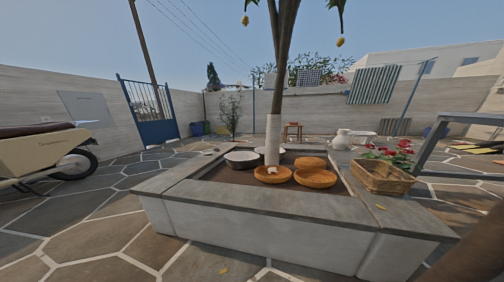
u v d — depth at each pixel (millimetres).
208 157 1301
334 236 601
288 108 4168
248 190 759
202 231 826
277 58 822
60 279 718
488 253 223
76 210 1223
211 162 1209
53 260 815
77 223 1084
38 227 1052
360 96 3356
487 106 3053
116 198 1374
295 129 4378
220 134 4604
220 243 835
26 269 769
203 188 790
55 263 800
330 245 629
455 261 254
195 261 786
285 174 1065
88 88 2149
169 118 3841
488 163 1913
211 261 784
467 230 928
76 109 2053
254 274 718
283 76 860
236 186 801
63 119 1952
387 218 548
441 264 272
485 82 3011
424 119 3520
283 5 703
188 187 805
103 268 763
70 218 1133
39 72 1731
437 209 1117
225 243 822
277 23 752
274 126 1005
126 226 1037
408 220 536
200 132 4278
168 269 750
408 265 572
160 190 782
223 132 4548
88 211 1206
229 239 795
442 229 494
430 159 2102
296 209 609
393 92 3176
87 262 795
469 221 997
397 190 661
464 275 248
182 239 920
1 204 1331
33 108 1720
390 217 552
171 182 865
